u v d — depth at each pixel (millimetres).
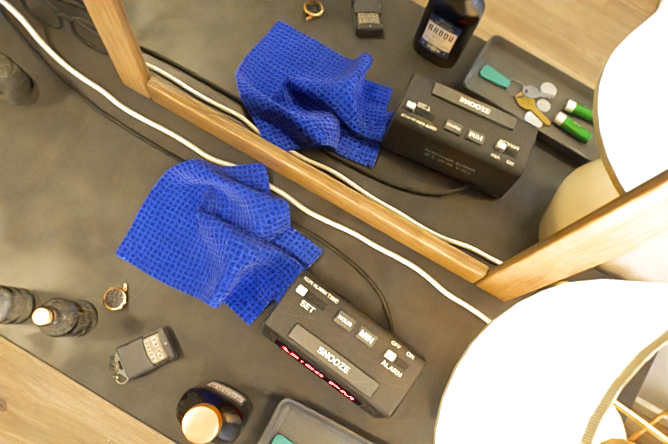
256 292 662
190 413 510
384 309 667
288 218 658
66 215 676
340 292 669
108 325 657
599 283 401
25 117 693
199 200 679
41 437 1417
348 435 637
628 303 318
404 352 596
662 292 319
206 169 656
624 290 352
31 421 1422
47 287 662
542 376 311
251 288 663
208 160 689
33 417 1424
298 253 672
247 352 656
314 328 597
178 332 658
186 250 670
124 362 639
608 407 250
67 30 710
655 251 603
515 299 672
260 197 647
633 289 348
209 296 629
